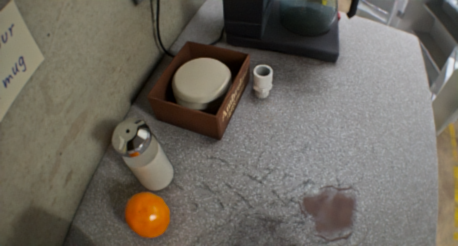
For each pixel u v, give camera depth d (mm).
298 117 503
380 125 492
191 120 453
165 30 572
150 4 481
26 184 282
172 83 477
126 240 381
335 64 578
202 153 465
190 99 455
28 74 254
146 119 503
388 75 565
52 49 286
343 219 398
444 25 1172
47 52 278
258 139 479
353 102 522
